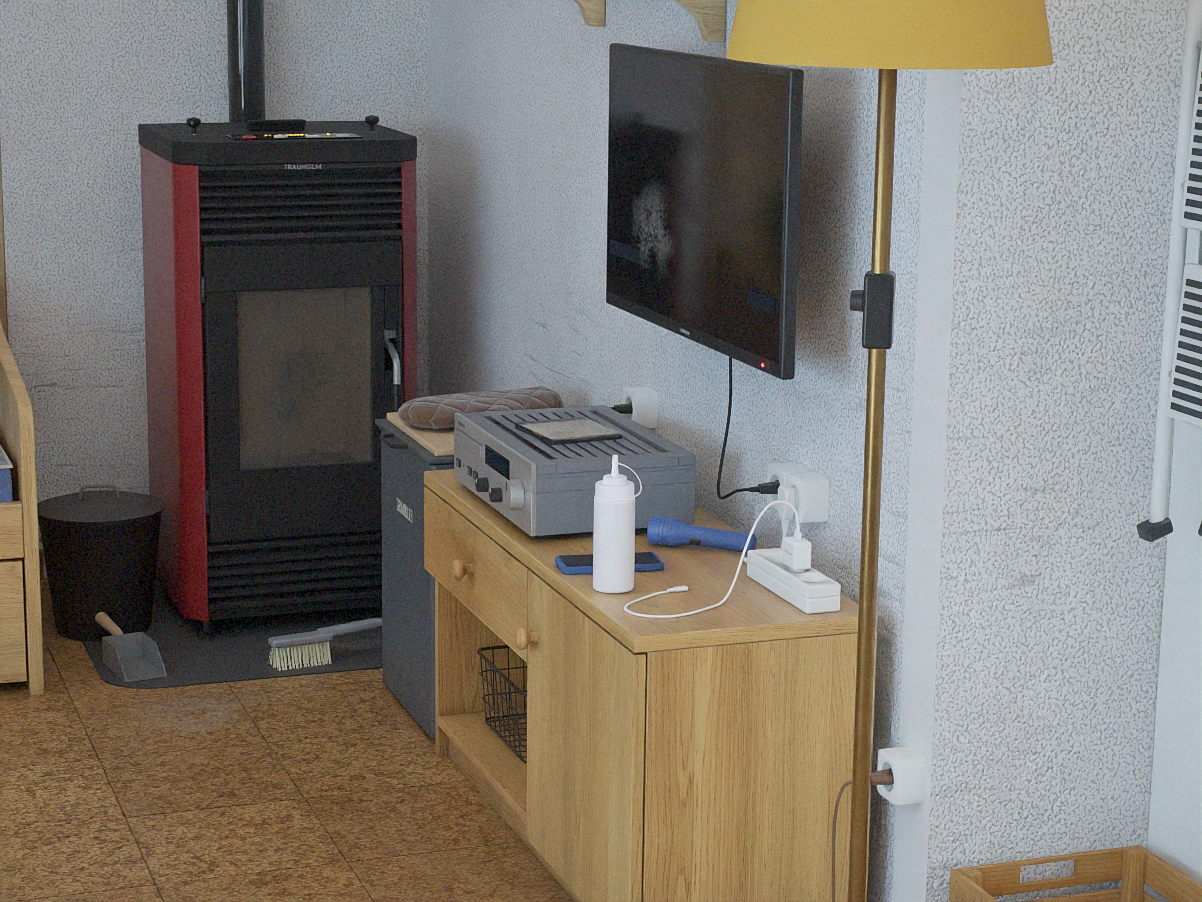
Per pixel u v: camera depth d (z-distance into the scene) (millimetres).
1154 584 3392
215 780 4186
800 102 3316
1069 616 3355
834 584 3369
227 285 4812
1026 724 3368
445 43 5355
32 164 5251
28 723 4469
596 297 4514
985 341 3221
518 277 4957
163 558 5183
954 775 3345
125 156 5314
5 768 4233
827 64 2672
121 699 4613
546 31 4695
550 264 4757
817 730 3373
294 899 3682
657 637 3260
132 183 5332
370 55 5451
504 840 3931
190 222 4791
